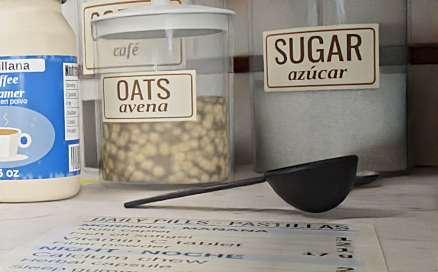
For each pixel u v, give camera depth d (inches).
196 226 16.11
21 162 20.67
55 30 21.00
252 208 18.89
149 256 13.16
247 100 30.92
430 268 12.32
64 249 13.94
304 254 13.15
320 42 24.73
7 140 20.70
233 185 18.10
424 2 29.14
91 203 20.43
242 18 31.72
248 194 21.58
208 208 19.03
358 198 20.39
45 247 14.18
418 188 22.13
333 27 24.60
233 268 12.15
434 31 29.03
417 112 28.57
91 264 12.62
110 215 18.23
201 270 12.04
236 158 31.14
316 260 12.68
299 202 17.23
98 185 24.70
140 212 18.60
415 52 28.45
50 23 21.04
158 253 13.40
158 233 15.36
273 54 25.63
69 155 21.24
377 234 15.23
